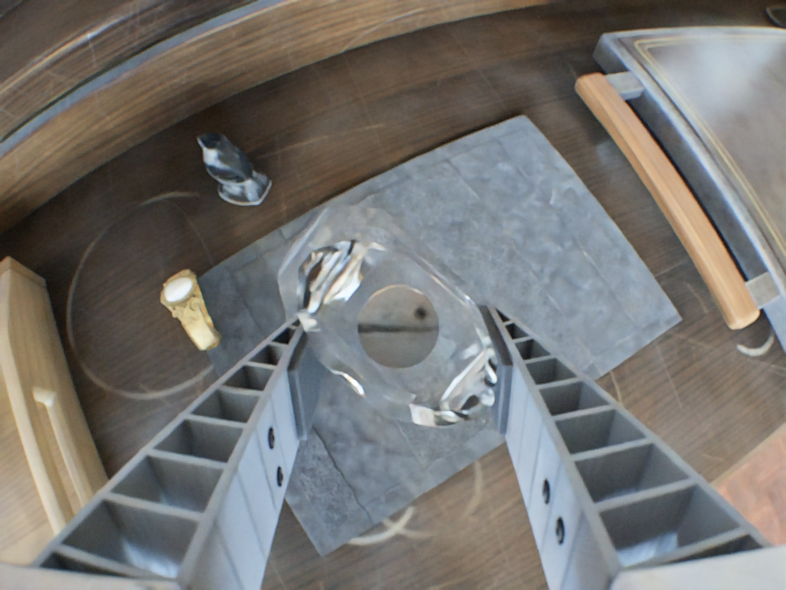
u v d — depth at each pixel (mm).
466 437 279
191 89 278
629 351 295
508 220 302
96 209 285
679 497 55
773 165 290
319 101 311
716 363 305
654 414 295
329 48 308
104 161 288
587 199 310
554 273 299
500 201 304
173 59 244
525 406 78
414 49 326
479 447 278
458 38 331
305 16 267
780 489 1204
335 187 300
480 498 278
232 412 77
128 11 152
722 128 290
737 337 309
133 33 165
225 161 257
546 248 301
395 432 276
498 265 296
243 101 307
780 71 316
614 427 72
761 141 293
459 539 274
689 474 56
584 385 79
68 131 242
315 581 264
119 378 270
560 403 79
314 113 309
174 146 297
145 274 281
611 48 300
